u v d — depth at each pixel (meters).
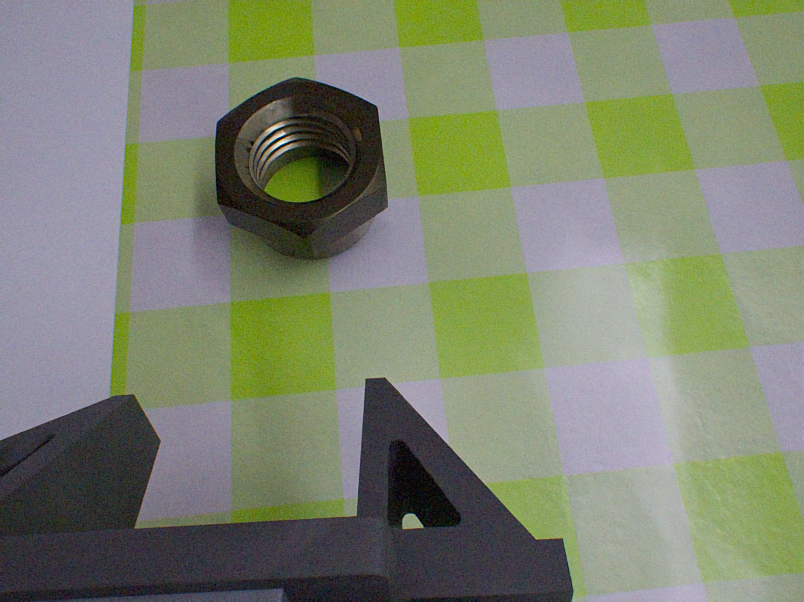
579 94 0.238
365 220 0.199
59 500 0.103
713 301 0.208
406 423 0.117
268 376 0.201
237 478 0.190
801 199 0.221
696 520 0.185
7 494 0.091
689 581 0.179
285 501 0.188
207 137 0.233
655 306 0.208
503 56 0.244
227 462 0.192
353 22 0.251
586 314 0.207
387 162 0.228
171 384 0.201
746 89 0.238
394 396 0.122
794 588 0.178
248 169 0.193
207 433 0.195
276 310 0.209
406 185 0.225
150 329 0.207
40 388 0.201
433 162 0.228
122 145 0.233
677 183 0.224
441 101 0.237
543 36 0.248
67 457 0.106
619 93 0.238
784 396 0.197
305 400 0.198
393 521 0.112
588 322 0.206
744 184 0.224
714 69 0.241
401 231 0.219
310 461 0.192
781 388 0.198
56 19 0.254
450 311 0.208
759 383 0.199
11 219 0.223
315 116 0.201
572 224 0.219
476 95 0.238
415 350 0.204
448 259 0.215
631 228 0.218
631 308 0.208
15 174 0.229
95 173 0.229
